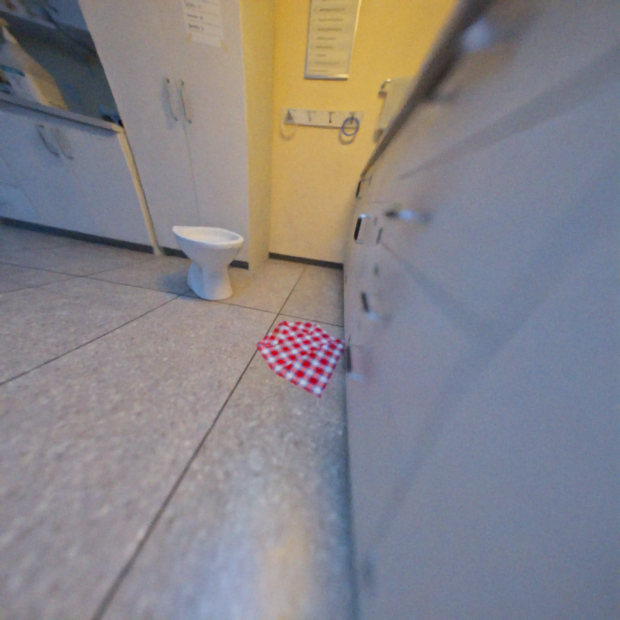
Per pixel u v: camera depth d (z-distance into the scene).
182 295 1.326
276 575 0.433
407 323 0.297
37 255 1.641
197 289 1.378
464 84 0.312
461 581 0.172
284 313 1.257
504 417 0.143
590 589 0.112
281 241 2.244
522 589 0.135
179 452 0.570
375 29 1.550
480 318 0.171
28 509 0.500
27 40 2.026
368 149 1.775
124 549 0.450
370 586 0.320
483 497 0.154
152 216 1.823
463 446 0.171
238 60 1.304
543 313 0.131
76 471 0.542
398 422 0.277
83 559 0.446
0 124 1.724
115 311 1.104
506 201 0.176
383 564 0.287
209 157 1.535
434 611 0.199
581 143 0.141
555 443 0.120
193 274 1.405
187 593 0.416
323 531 0.479
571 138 0.147
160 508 0.489
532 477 0.128
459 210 0.232
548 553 0.124
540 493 0.125
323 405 0.724
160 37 1.352
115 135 1.578
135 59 1.418
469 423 0.167
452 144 0.291
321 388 0.784
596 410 0.109
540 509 0.125
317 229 2.115
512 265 0.156
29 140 1.727
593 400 0.110
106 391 0.710
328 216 2.043
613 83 0.140
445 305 0.218
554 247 0.135
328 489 0.534
